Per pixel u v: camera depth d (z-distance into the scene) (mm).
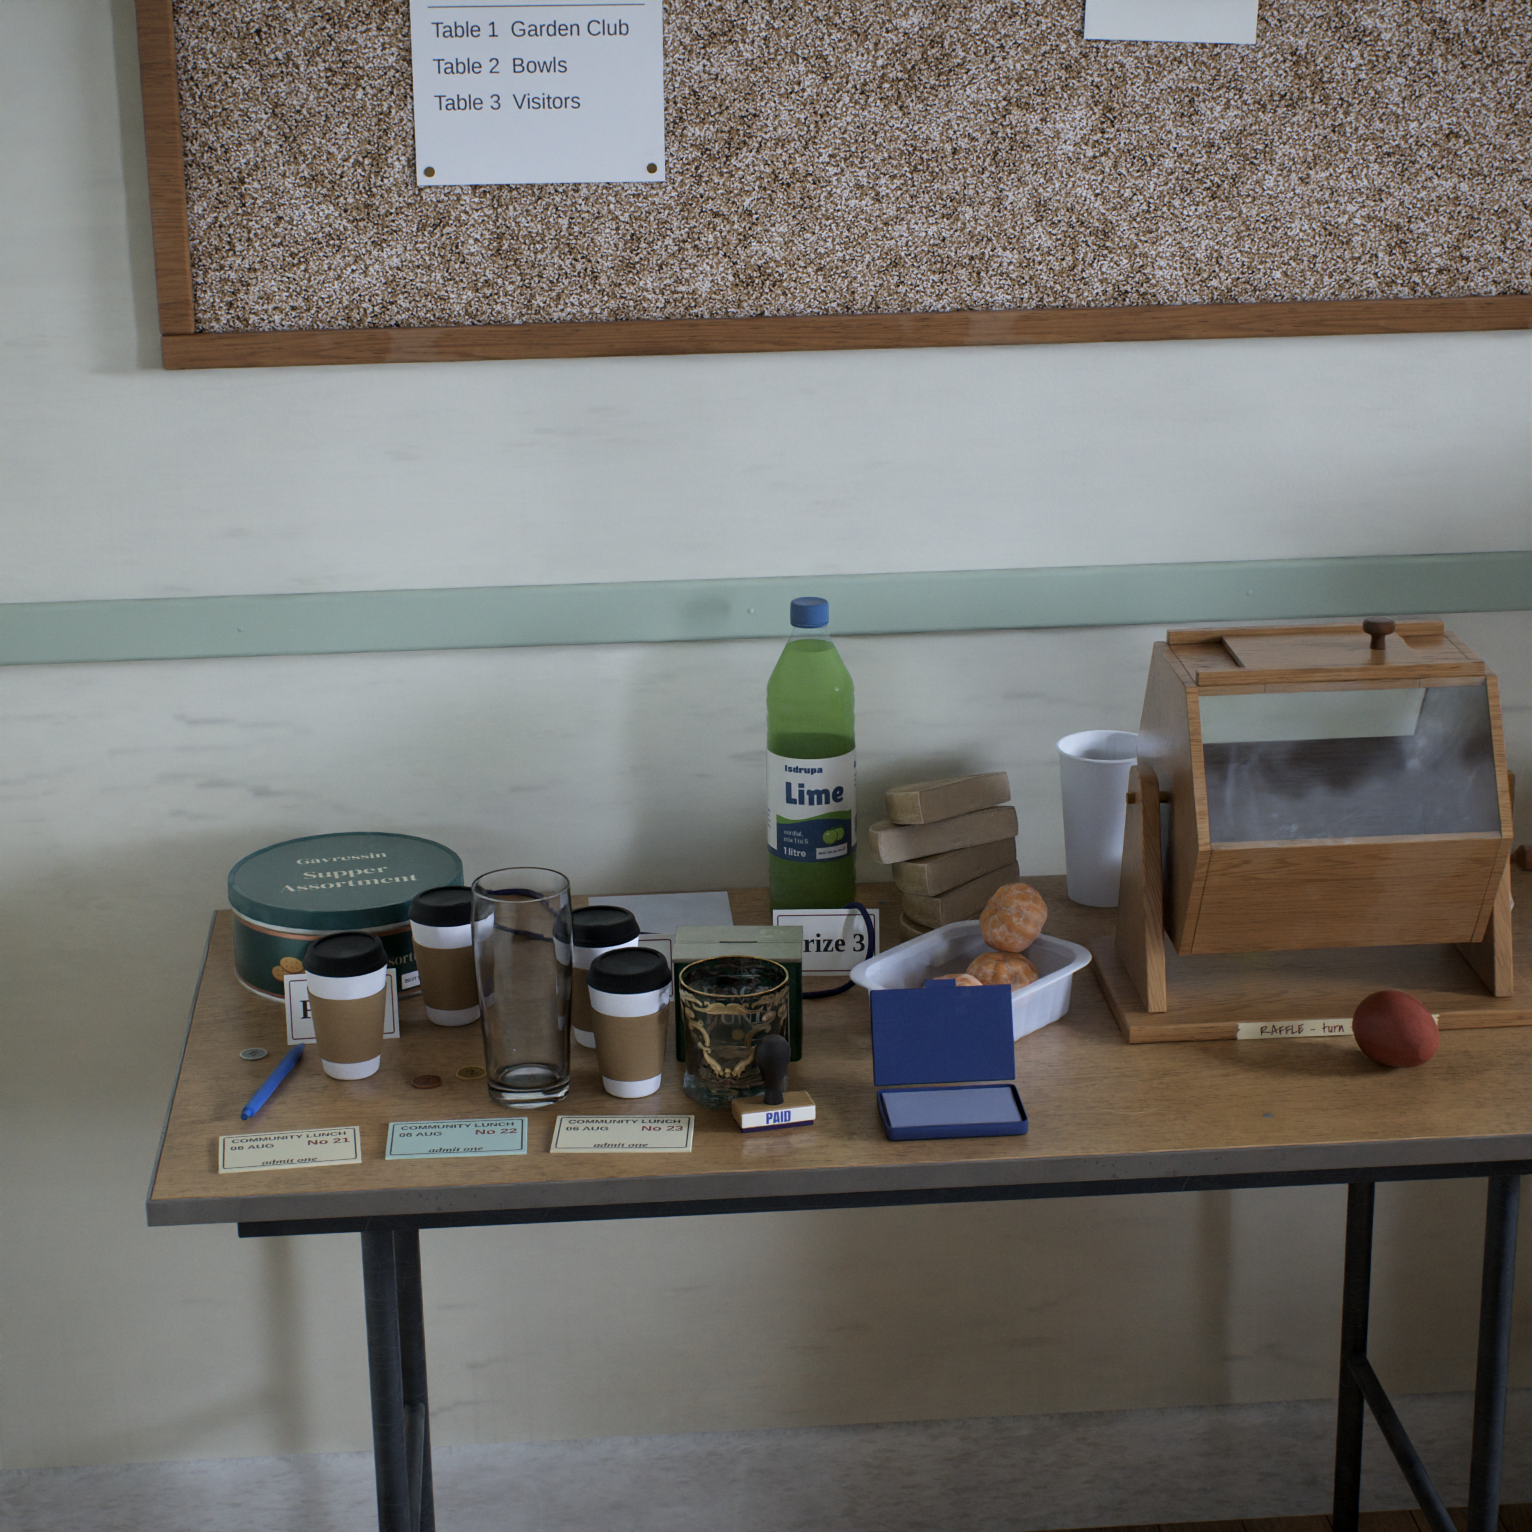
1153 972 2612
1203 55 2760
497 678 2899
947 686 2936
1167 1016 2607
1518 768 3008
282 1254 3062
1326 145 2793
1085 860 2875
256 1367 3098
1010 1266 3130
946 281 2804
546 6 2700
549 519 2856
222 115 2709
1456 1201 3147
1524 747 3001
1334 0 2754
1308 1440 3201
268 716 2893
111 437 2801
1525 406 2897
